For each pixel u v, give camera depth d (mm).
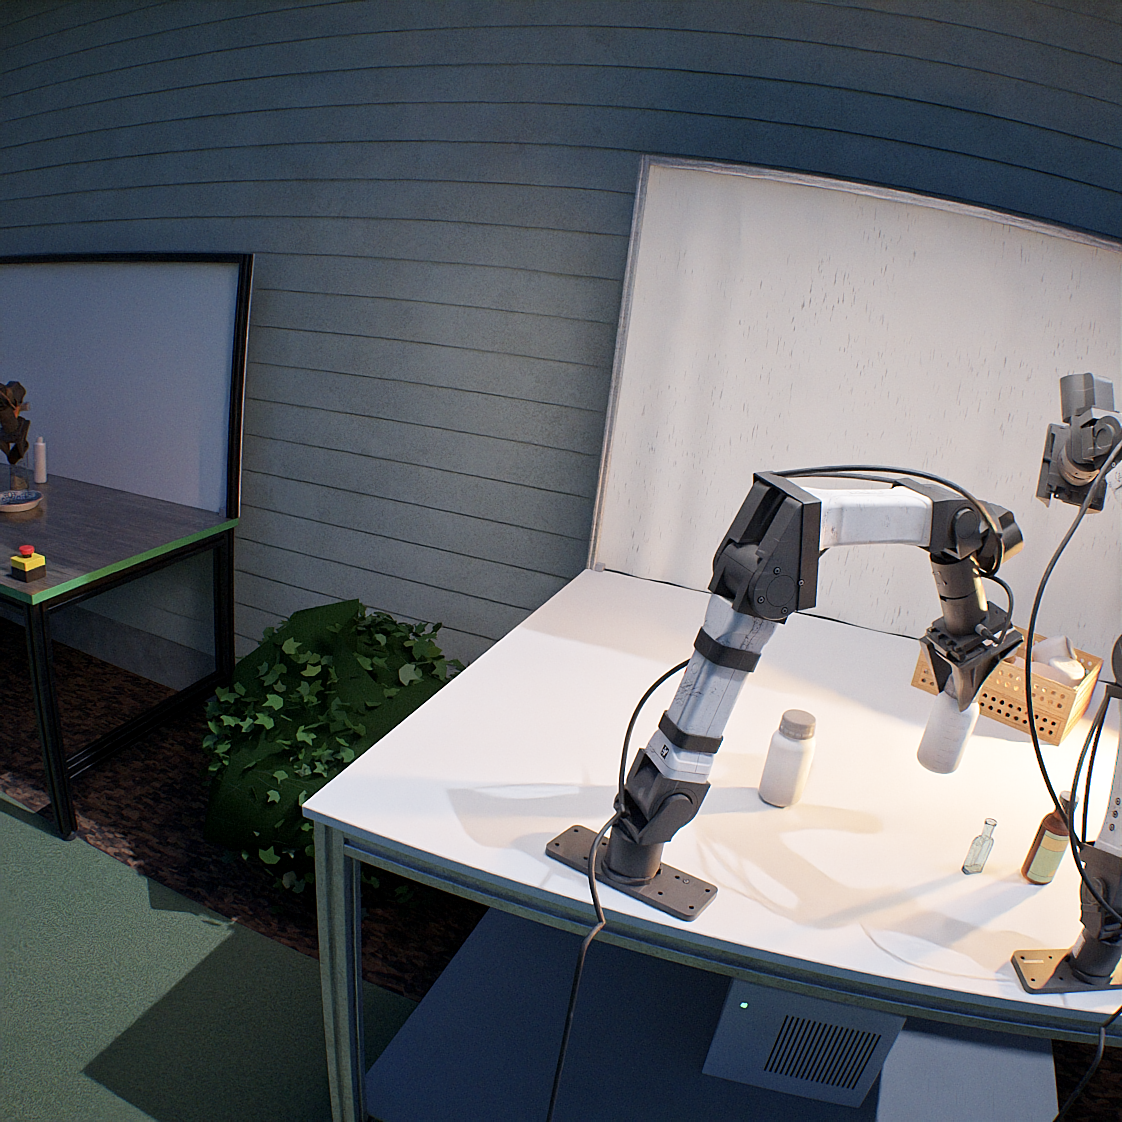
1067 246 1553
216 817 1864
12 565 1967
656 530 2022
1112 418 869
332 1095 1254
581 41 2011
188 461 2688
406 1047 1468
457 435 2430
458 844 1028
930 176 1834
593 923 985
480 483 2445
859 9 1764
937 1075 1470
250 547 2781
